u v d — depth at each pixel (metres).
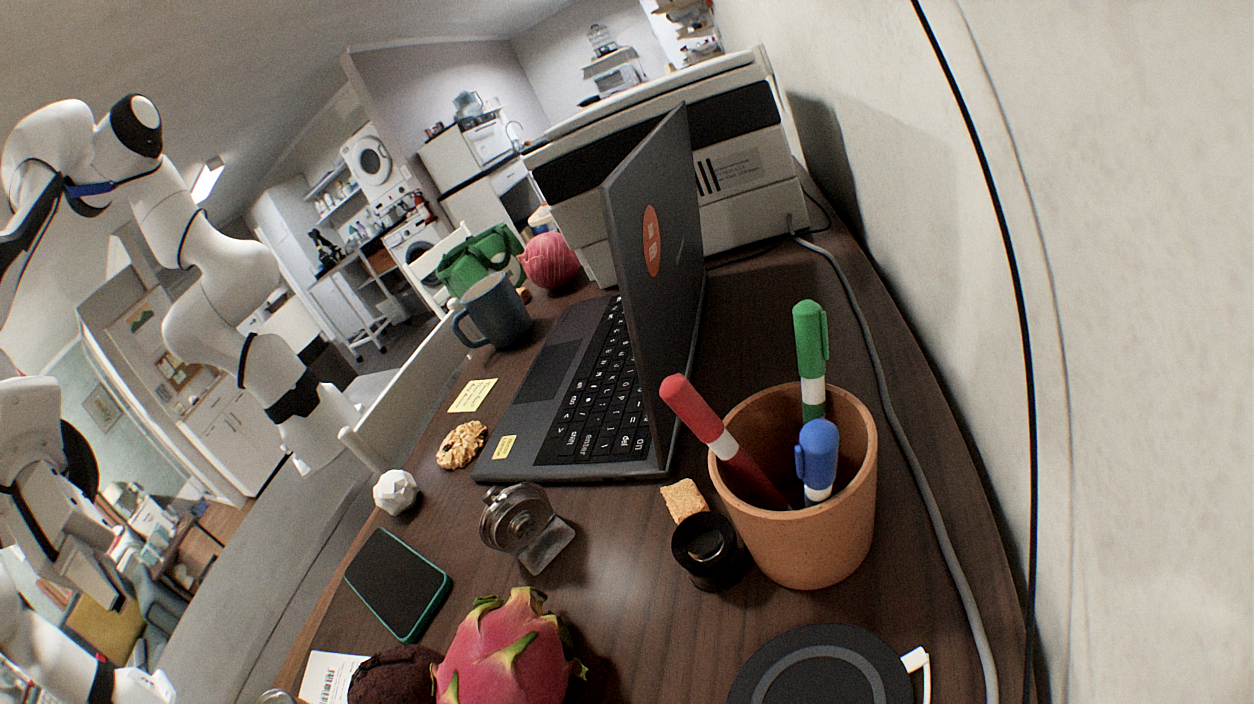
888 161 0.309
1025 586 0.157
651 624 0.226
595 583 0.265
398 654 0.186
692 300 0.429
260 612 0.354
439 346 0.674
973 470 0.207
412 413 0.592
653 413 0.271
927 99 0.192
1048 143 0.101
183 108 1.332
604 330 0.514
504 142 3.284
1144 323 0.070
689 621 0.219
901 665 0.142
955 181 0.197
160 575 0.917
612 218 0.193
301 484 0.589
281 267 4.697
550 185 0.547
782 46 0.566
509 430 0.430
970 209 0.189
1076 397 0.117
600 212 0.562
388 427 0.548
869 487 0.162
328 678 0.243
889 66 0.224
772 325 0.412
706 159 0.499
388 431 0.546
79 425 1.792
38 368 1.307
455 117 3.533
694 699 0.178
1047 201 0.114
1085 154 0.082
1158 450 0.064
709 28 2.477
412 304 3.904
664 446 0.303
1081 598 0.098
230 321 0.491
